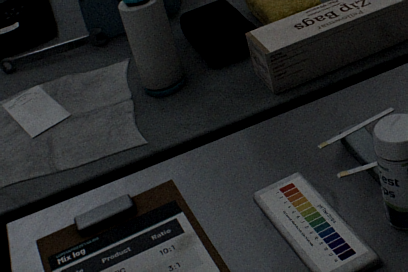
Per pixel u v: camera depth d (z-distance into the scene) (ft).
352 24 2.656
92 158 2.386
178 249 1.839
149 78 2.653
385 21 2.732
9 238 1.949
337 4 2.777
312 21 2.679
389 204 1.795
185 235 1.886
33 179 2.316
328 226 1.823
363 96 2.404
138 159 2.366
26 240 1.937
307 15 2.729
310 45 2.596
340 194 1.988
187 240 1.867
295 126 2.303
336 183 2.032
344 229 1.806
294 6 2.962
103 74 2.916
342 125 2.275
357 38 2.694
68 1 3.724
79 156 2.406
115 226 1.946
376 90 2.426
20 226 1.996
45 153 2.447
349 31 2.662
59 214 2.034
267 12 2.968
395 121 1.744
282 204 1.919
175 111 2.594
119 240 1.890
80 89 2.832
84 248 1.870
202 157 2.217
